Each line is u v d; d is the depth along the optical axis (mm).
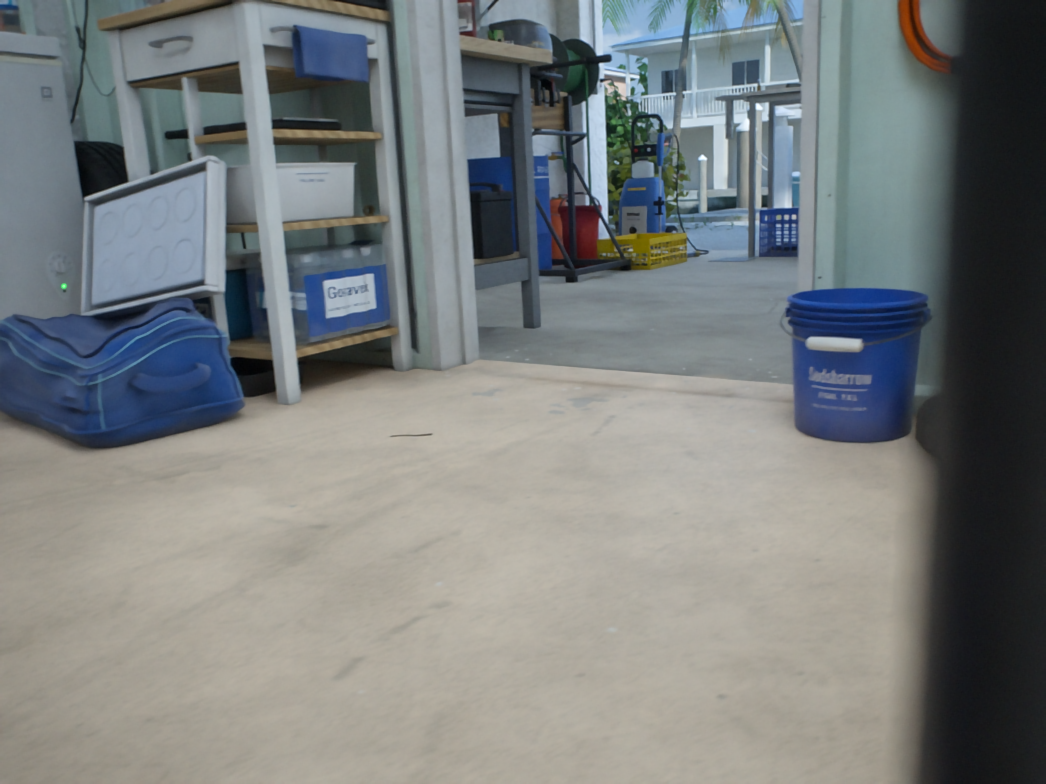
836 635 899
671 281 4091
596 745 743
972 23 87
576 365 2304
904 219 1710
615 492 1346
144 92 2881
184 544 1226
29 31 2989
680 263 4940
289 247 2662
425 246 2260
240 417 1929
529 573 1080
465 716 793
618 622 949
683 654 878
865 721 757
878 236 1743
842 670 836
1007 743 97
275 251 1948
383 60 2172
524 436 1673
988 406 92
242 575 1115
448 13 2202
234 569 1134
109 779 730
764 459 1467
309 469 1536
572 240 4806
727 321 2883
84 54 2667
